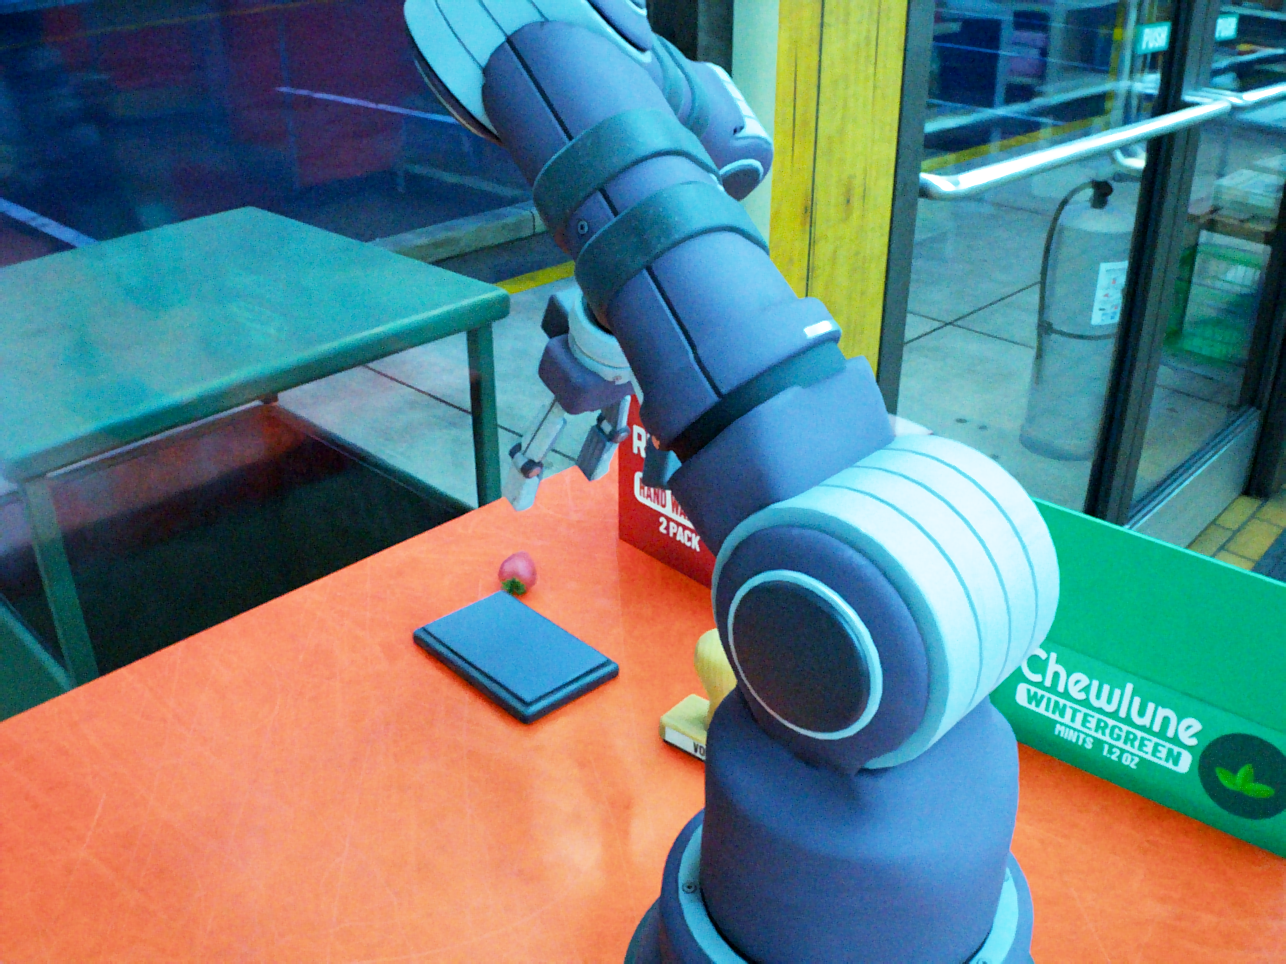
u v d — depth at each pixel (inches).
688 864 14.10
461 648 27.31
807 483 11.23
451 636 27.72
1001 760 12.51
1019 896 13.66
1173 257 76.04
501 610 28.69
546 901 21.30
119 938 20.18
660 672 27.41
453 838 22.69
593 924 20.83
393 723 25.72
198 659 27.65
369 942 20.37
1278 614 20.34
